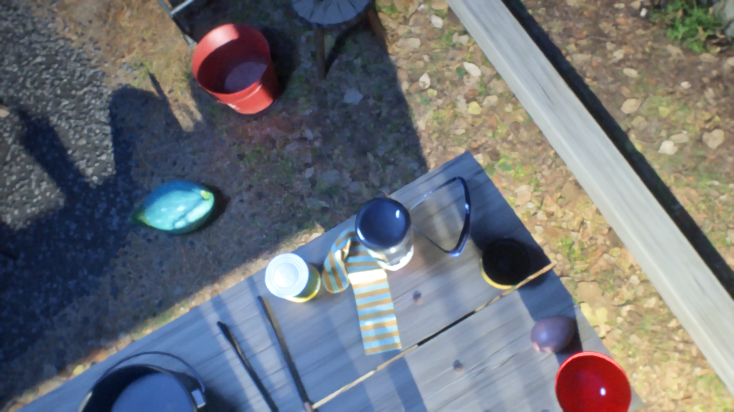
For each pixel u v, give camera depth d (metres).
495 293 0.888
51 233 1.888
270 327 0.897
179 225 1.677
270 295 0.935
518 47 1.776
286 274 0.839
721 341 1.440
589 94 1.787
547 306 0.872
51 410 0.923
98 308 1.782
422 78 1.881
